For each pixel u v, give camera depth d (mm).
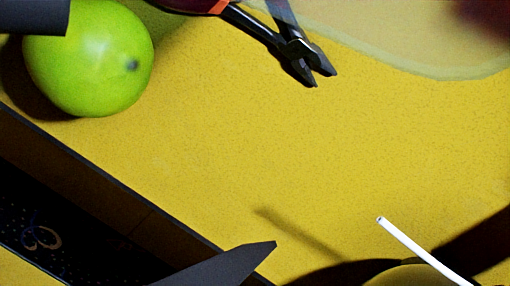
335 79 384
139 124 432
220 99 408
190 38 386
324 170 426
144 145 442
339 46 371
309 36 371
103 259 1682
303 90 393
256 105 406
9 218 1656
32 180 1559
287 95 397
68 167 877
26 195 1594
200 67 397
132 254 1649
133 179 462
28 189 1580
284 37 372
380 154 410
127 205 898
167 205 471
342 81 384
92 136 446
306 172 429
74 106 348
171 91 411
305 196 442
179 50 393
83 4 341
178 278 120
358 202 436
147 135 436
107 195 894
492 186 408
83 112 353
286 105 401
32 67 346
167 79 407
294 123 408
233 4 363
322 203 443
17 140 865
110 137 443
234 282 135
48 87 344
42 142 859
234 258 139
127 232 930
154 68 404
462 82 370
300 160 424
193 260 939
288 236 467
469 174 406
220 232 477
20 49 414
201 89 406
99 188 889
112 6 346
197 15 376
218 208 464
